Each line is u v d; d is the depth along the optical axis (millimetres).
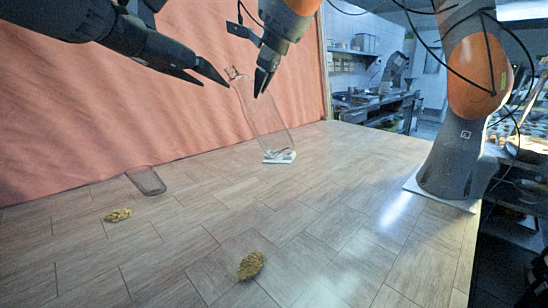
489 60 422
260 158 911
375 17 2702
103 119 662
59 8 185
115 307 349
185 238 489
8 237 475
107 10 213
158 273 407
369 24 2649
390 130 3202
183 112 834
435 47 4291
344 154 982
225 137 1005
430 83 4641
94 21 206
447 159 615
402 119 3423
